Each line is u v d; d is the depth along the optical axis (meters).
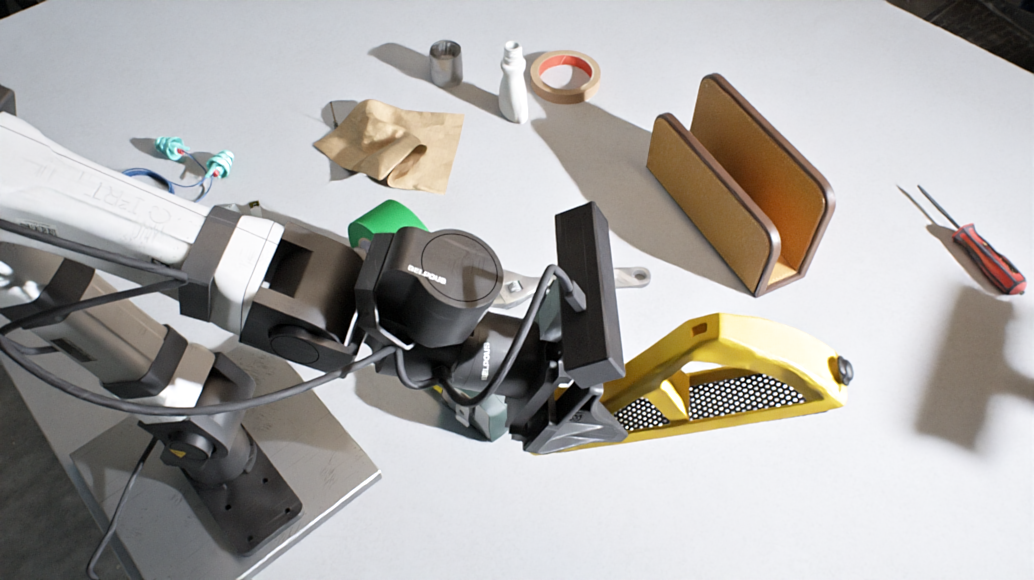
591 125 1.124
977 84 1.166
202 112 1.149
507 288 0.943
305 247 0.535
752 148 0.941
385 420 0.854
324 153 1.096
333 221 1.022
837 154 1.084
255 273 0.511
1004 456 0.821
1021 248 0.984
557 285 0.529
